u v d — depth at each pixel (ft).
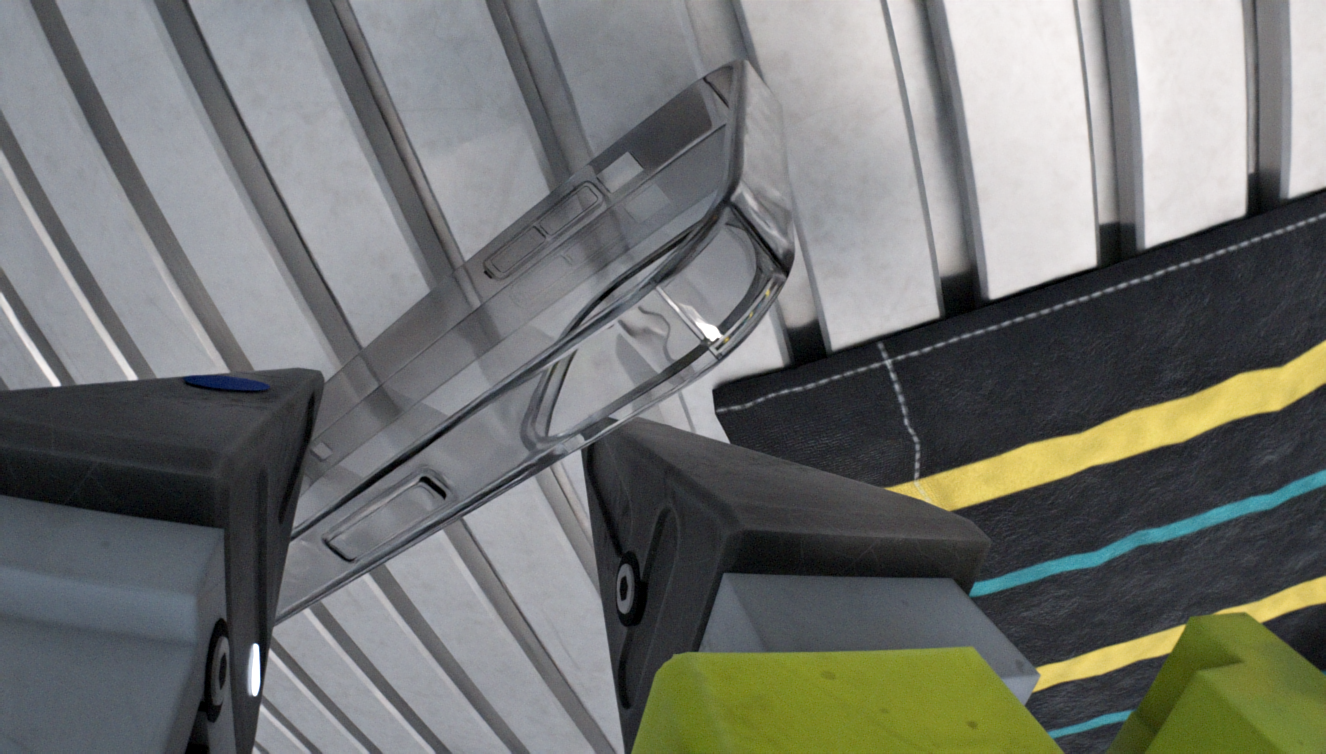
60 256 0.582
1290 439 0.519
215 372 0.625
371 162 0.507
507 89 0.469
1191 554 0.595
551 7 0.438
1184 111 0.419
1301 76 0.391
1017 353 0.509
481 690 0.842
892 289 0.515
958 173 0.494
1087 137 0.440
